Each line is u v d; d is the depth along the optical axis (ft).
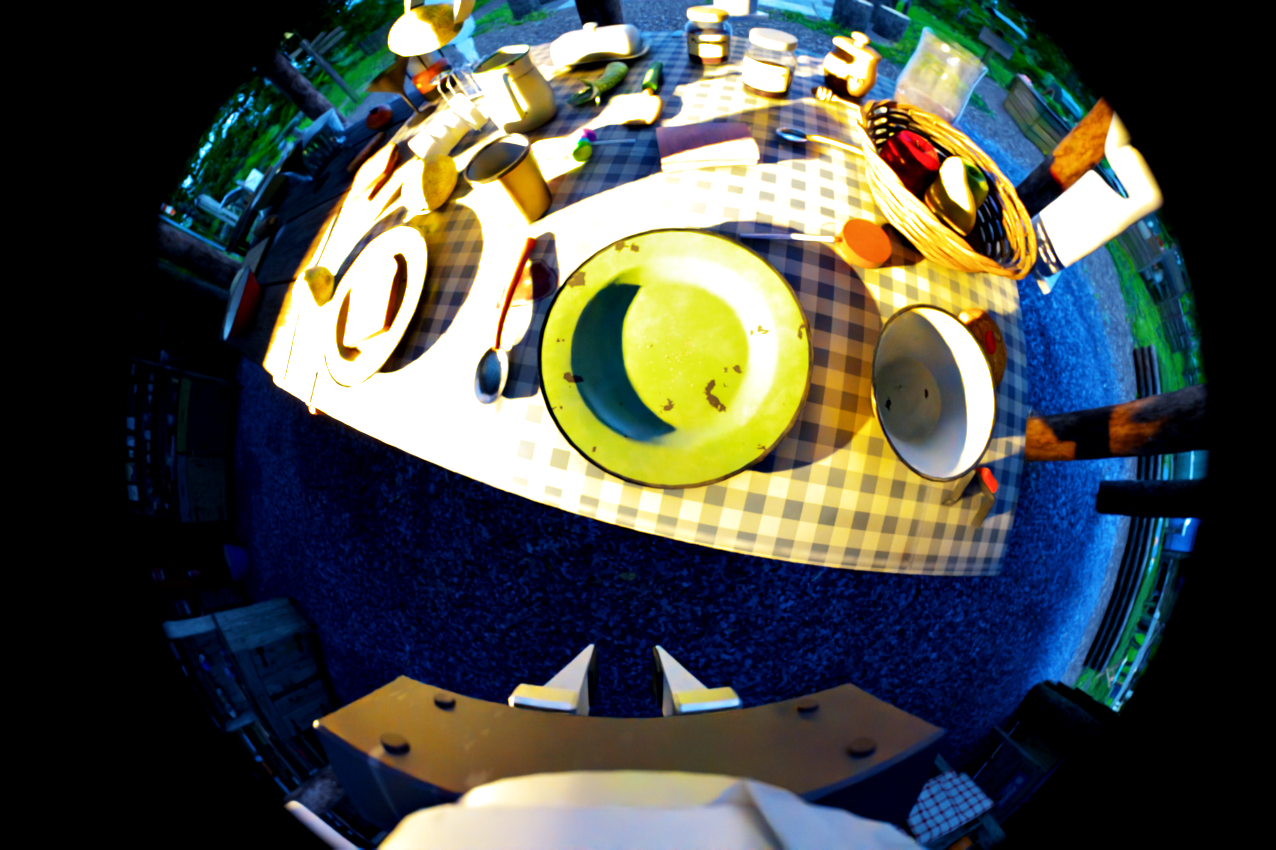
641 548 3.305
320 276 0.960
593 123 1.074
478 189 0.788
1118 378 2.652
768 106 1.028
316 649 3.515
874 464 0.873
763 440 0.839
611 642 3.235
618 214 1.008
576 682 0.291
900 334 0.797
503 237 1.037
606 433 0.875
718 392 0.906
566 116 1.096
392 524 3.568
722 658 3.136
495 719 0.167
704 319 0.928
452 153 1.140
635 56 1.073
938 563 0.818
